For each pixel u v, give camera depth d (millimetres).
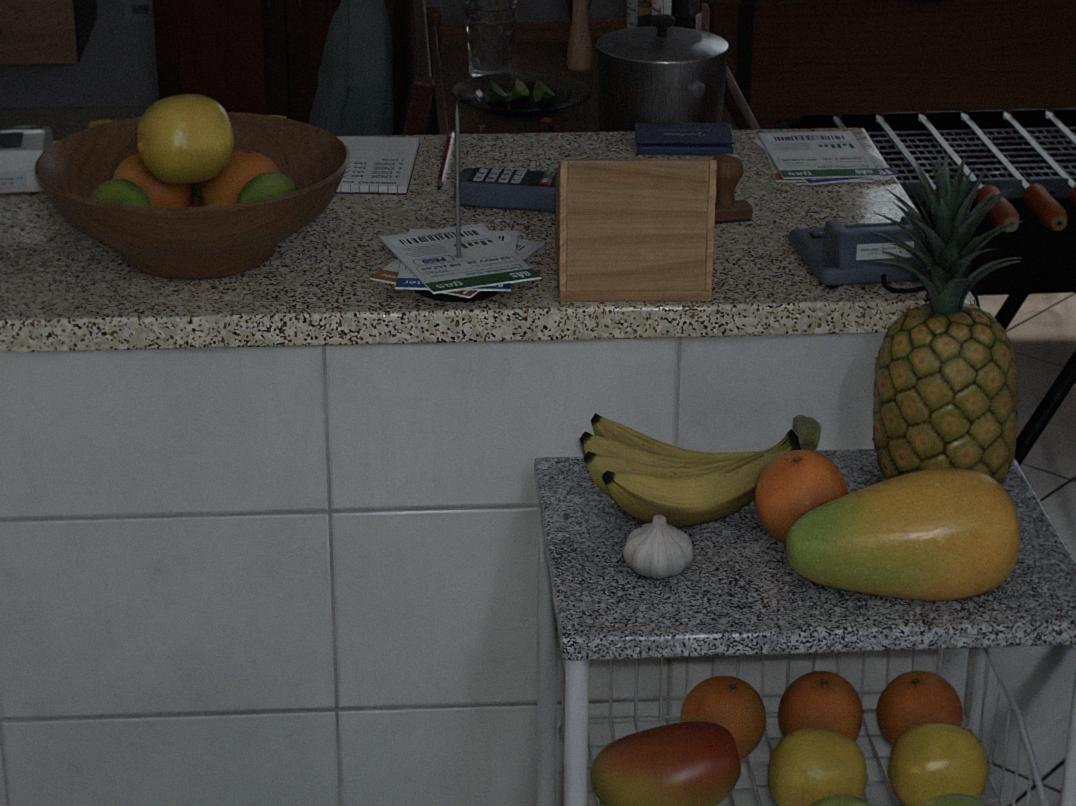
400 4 3381
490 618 2065
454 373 1966
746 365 1982
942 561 1708
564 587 1766
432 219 2134
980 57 5058
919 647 1719
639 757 1904
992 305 4614
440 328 1934
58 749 2090
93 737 2087
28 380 1942
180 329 1918
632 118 2879
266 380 1957
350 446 1987
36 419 1957
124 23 5437
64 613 2034
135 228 1906
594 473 1844
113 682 2065
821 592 1761
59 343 1916
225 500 2000
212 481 1992
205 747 2099
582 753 1741
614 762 1910
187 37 5121
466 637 2072
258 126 2120
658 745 1908
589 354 1968
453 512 2020
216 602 2040
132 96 5510
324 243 2074
